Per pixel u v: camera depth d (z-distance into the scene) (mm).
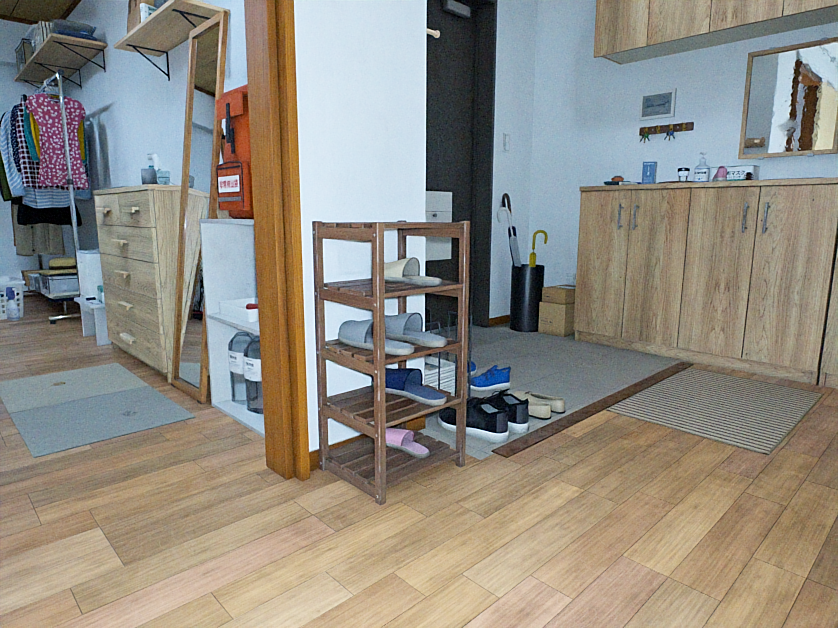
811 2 2320
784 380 2533
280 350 1498
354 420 1475
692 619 1026
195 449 1769
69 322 3840
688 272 2774
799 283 2429
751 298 2577
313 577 1146
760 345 2573
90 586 1110
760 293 2547
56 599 1071
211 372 2140
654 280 2906
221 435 1883
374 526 1336
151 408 2125
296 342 1485
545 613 1043
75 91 4520
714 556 1217
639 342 3056
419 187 1790
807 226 2381
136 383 2439
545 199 3785
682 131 3078
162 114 3157
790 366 2493
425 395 1579
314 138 1494
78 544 1253
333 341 1577
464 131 3522
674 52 3027
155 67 3152
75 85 4498
